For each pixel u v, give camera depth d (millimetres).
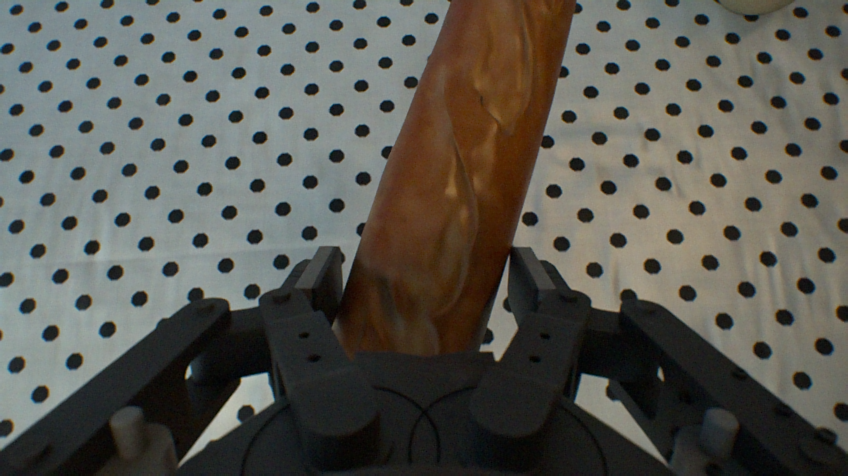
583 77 415
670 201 379
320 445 67
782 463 71
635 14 432
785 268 360
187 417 101
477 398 73
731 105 402
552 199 383
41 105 424
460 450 72
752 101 403
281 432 77
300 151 403
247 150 405
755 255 364
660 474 69
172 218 389
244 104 418
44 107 424
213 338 110
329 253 154
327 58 429
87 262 380
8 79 434
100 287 374
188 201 393
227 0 452
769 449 73
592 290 360
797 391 335
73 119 419
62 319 367
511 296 162
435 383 90
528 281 136
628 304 119
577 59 420
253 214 387
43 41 445
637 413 110
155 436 85
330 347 91
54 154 410
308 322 100
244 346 117
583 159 392
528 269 142
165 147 408
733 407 82
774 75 409
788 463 70
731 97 404
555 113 405
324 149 403
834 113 397
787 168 384
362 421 68
